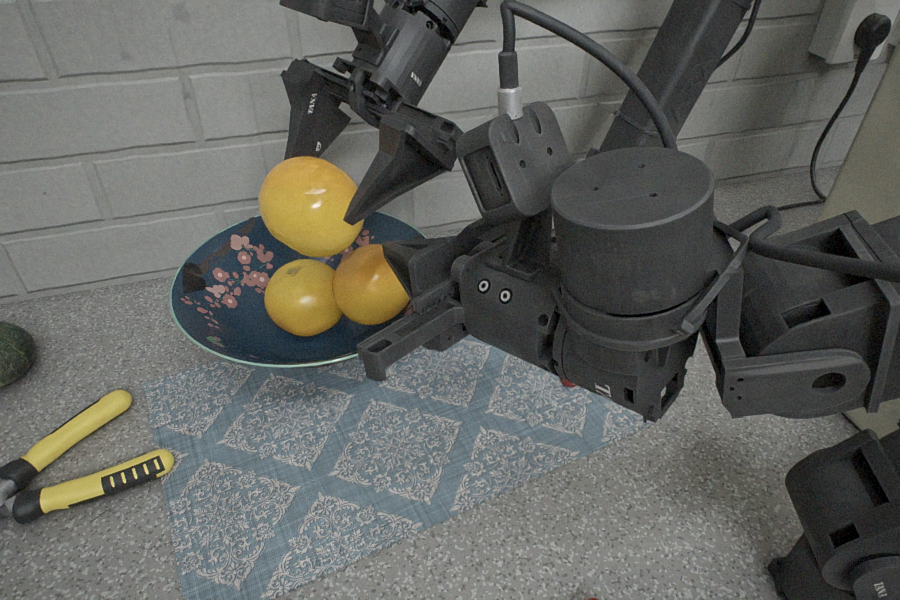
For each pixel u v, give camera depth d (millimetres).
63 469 510
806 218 845
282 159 679
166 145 631
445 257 342
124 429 543
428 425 551
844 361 245
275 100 638
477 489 501
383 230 664
